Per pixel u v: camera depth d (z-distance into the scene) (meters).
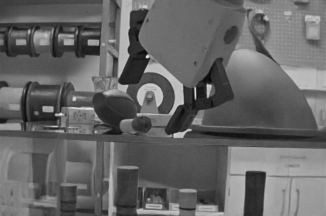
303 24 2.728
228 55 0.460
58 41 2.446
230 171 2.154
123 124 0.553
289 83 0.641
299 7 2.729
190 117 0.490
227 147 2.211
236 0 0.440
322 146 0.871
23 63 2.829
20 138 2.829
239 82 0.639
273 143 0.876
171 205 2.220
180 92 2.785
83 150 2.810
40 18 2.825
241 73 0.648
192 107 0.468
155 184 2.768
